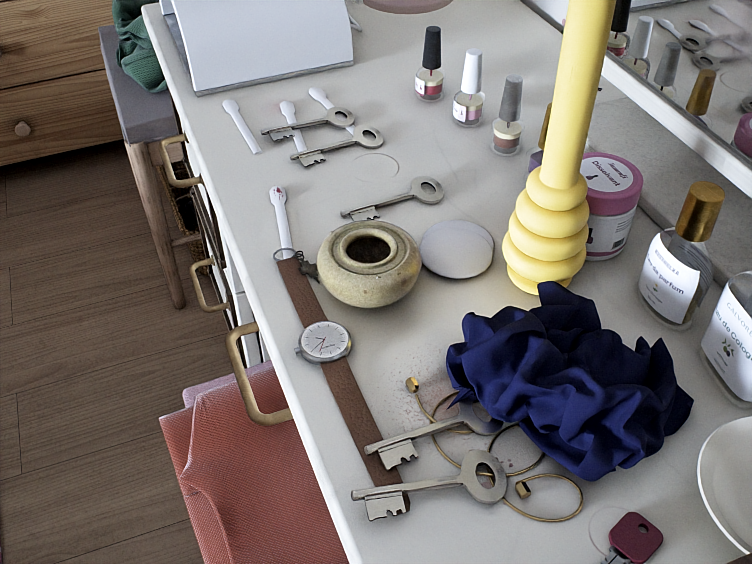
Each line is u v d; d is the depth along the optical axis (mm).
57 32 1656
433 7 876
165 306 1571
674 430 454
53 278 1634
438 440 453
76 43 1689
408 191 630
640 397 410
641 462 440
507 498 424
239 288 871
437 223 594
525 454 445
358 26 817
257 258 571
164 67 793
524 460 442
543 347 437
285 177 645
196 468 763
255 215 608
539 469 438
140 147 1275
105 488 1261
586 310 489
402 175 646
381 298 507
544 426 432
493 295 541
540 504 421
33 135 1794
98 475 1279
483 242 572
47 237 1734
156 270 1650
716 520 388
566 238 500
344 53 774
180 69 785
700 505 419
